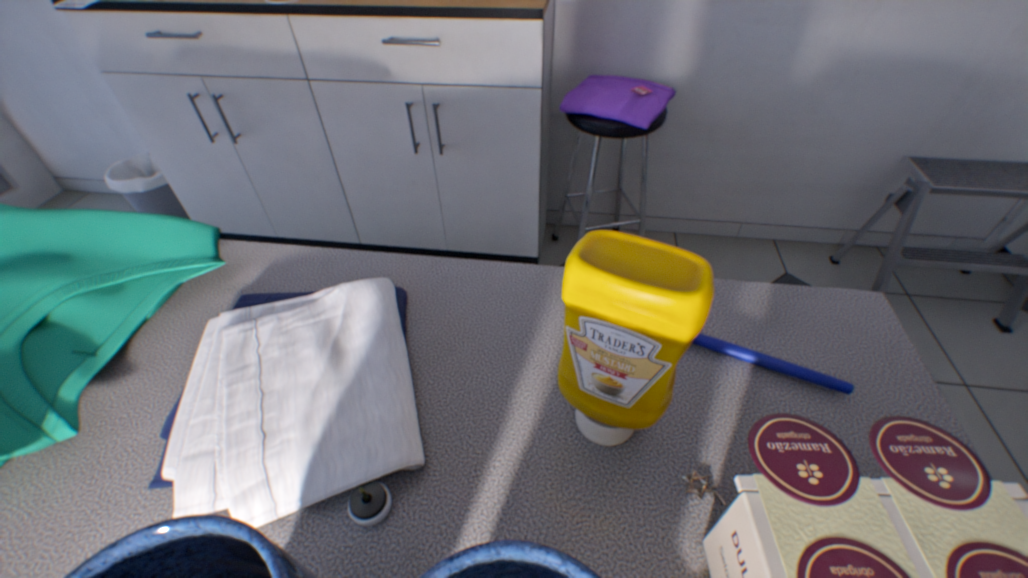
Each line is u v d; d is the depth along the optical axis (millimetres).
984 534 203
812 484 220
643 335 226
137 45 1389
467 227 1698
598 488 291
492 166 1508
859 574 193
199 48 1369
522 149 1451
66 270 407
